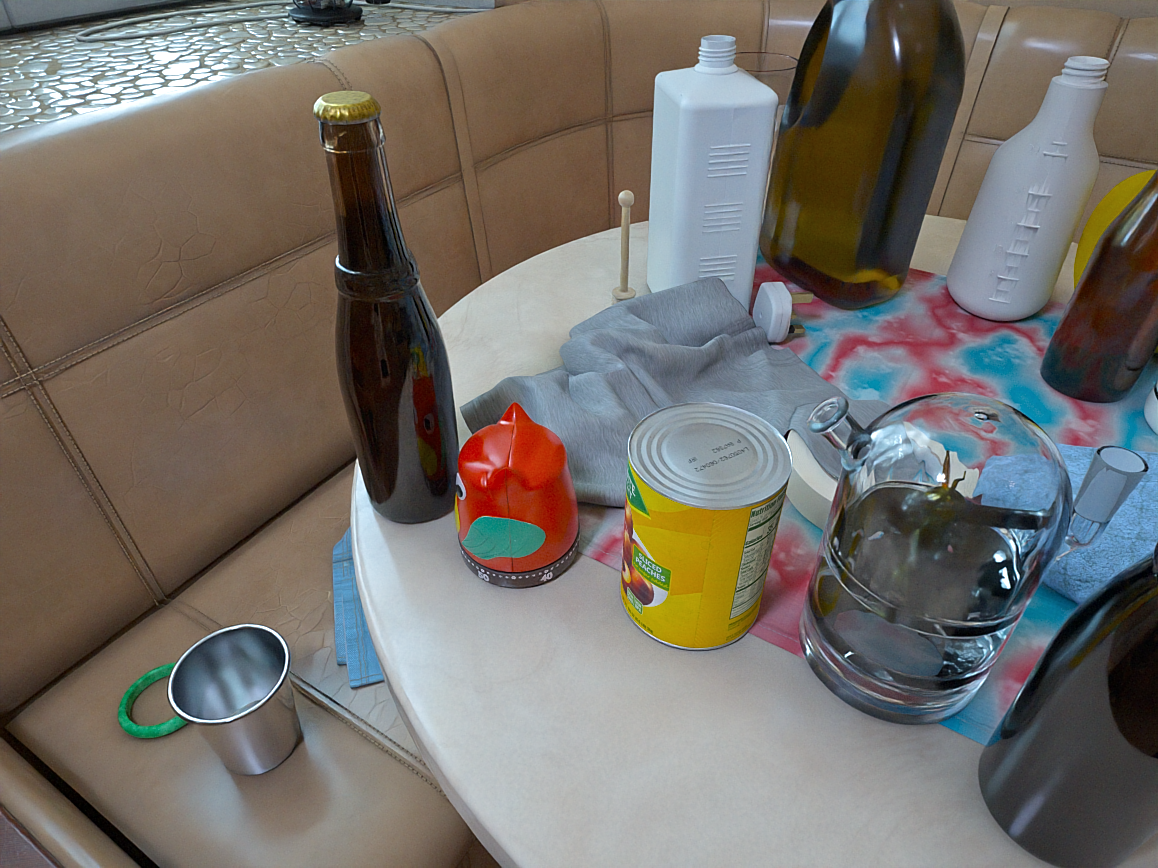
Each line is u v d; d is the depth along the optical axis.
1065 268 0.728
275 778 0.626
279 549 0.828
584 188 1.222
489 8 1.172
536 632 0.399
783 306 0.588
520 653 0.389
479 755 0.347
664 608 0.376
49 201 0.619
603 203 1.265
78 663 0.744
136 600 0.771
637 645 0.393
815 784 0.337
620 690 0.373
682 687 0.374
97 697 0.688
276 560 0.815
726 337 0.585
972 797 0.334
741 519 0.333
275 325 0.822
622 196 0.582
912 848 0.317
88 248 0.649
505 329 0.637
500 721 0.360
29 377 0.644
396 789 0.624
